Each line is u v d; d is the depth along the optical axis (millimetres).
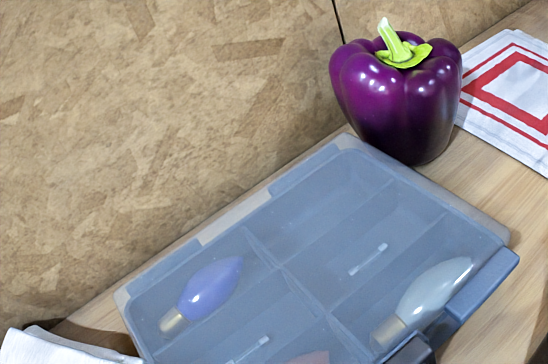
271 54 344
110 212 329
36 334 301
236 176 379
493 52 430
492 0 462
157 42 291
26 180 279
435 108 290
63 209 306
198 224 380
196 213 374
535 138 327
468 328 242
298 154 406
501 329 233
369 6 372
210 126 344
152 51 292
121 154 314
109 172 315
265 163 390
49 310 333
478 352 229
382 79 288
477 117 366
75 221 315
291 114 381
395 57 306
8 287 301
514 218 285
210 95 332
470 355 229
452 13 433
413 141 316
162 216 357
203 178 362
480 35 466
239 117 355
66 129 282
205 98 331
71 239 319
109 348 308
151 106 310
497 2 469
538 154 314
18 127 260
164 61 300
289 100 373
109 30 268
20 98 253
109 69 281
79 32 257
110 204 326
